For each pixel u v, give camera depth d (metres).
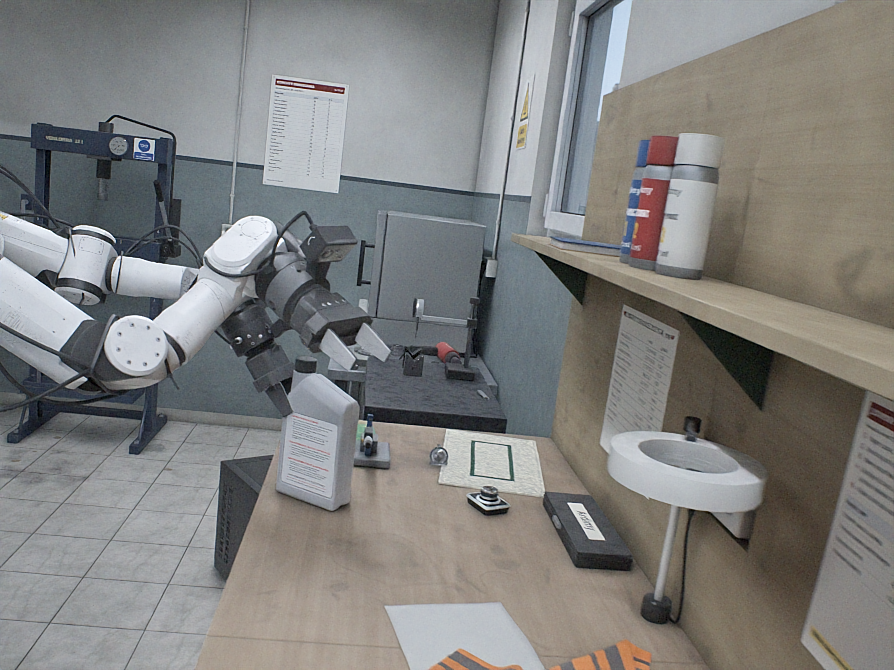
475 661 1.004
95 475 3.611
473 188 4.421
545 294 2.430
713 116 1.238
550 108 2.761
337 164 4.321
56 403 0.986
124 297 4.355
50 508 3.218
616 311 1.620
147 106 4.169
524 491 1.628
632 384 1.479
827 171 0.905
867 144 0.833
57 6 4.027
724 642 1.026
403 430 1.948
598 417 1.664
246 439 4.368
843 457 0.820
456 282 3.367
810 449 0.882
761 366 0.986
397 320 3.378
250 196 4.313
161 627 2.501
